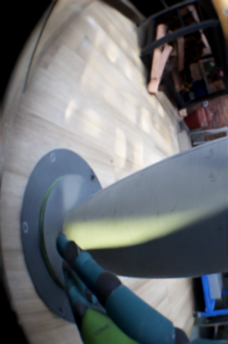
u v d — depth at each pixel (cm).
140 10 73.7
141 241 16.2
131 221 16.6
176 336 5.6
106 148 66.1
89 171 47.9
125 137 85.1
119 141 78.4
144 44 122.2
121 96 81.7
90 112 52.6
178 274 17.6
